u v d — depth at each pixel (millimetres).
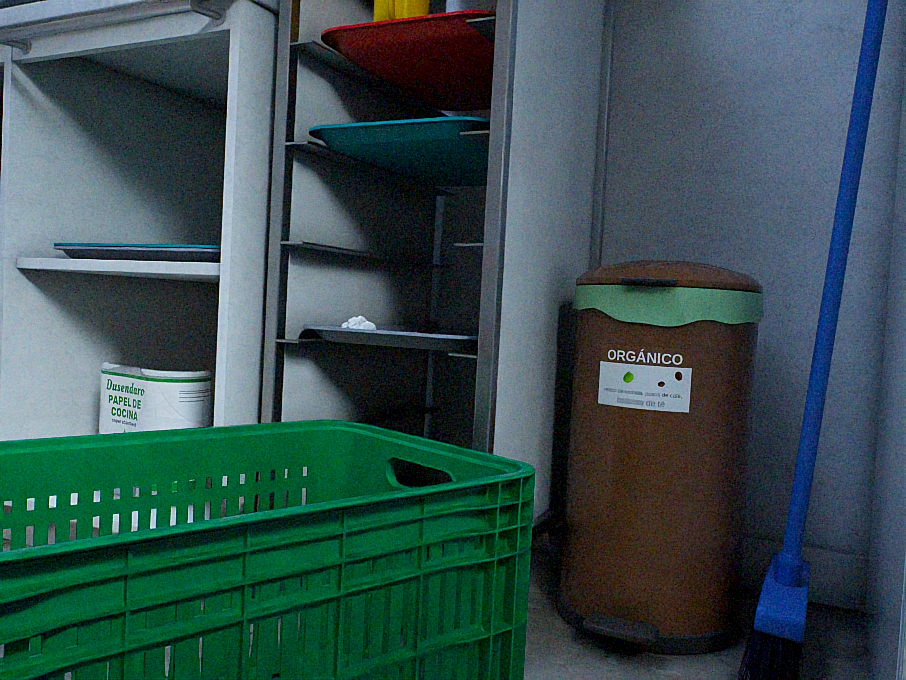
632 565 1054
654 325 1039
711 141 1348
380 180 1329
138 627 819
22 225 1319
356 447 951
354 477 953
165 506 831
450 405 1577
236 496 888
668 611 1044
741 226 1328
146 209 1552
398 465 1449
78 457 767
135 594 486
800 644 1072
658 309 1032
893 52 1225
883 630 886
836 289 1004
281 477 927
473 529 685
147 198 1552
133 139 1513
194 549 510
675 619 1045
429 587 658
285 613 562
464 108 1396
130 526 807
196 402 1284
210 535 518
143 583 489
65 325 1405
